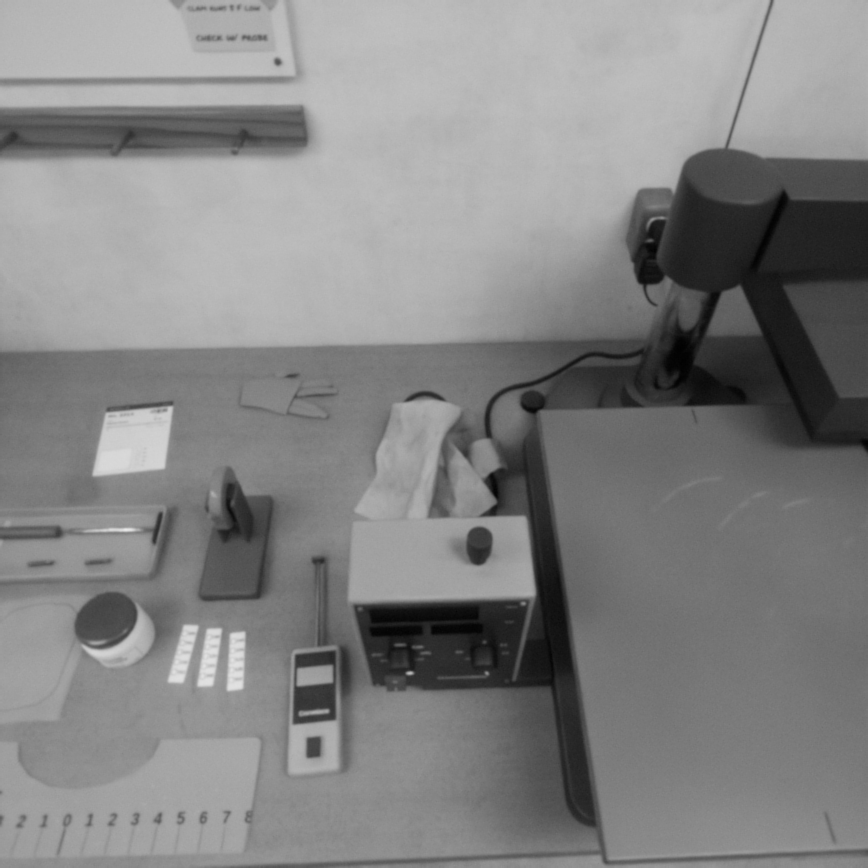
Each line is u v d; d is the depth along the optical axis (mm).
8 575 965
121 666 881
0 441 1114
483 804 796
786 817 614
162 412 1155
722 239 773
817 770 638
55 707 858
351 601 617
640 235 1038
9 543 997
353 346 1257
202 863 757
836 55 897
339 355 1242
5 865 754
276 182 1006
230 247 1090
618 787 628
